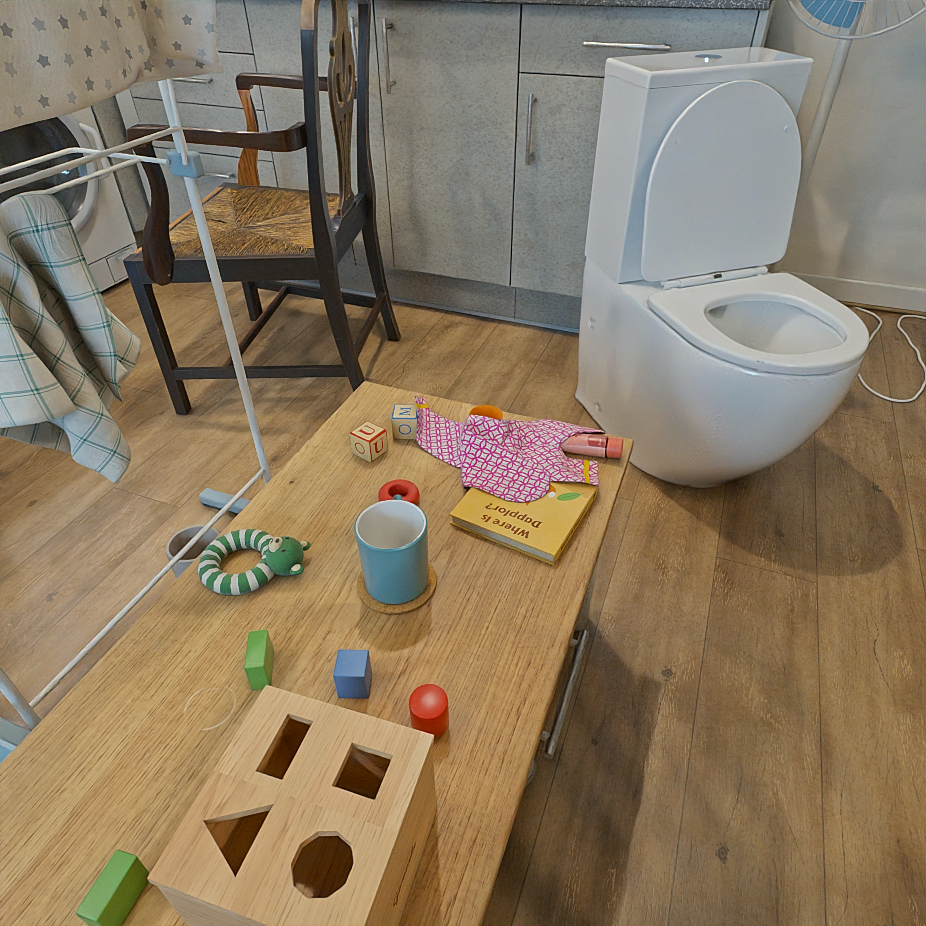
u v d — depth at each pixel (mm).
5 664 1213
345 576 815
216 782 501
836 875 941
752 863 952
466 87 1776
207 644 741
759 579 1351
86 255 2282
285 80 1770
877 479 1586
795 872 943
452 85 1786
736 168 1350
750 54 1365
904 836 980
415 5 1707
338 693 682
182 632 754
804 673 1185
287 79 1768
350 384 1924
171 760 641
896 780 1041
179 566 1233
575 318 2126
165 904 549
